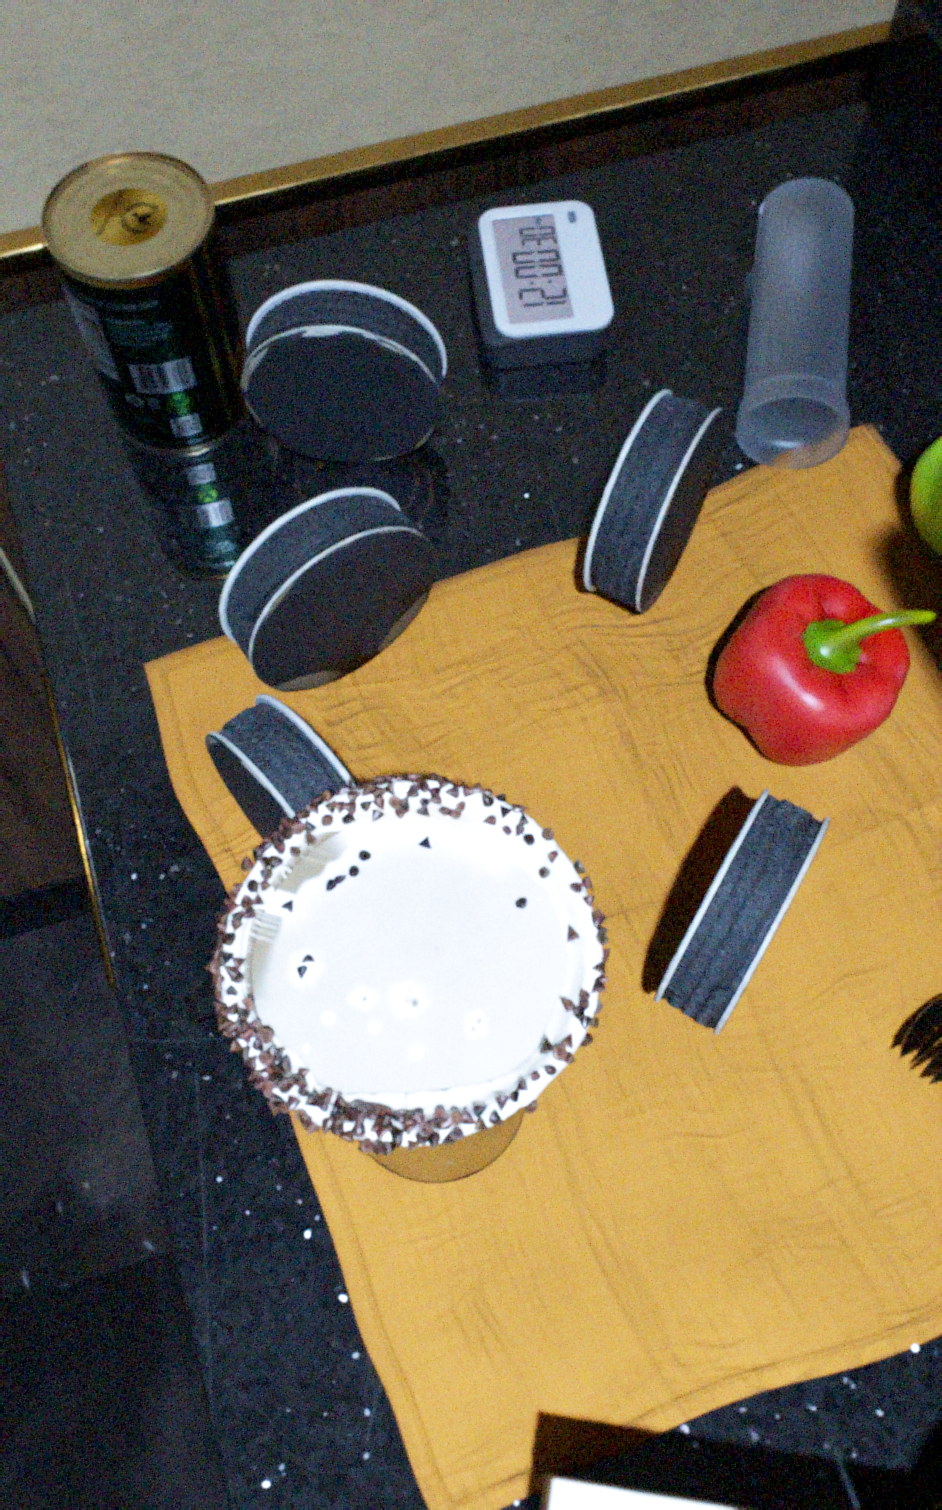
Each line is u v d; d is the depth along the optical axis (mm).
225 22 719
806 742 615
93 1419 1375
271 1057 426
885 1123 594
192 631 700
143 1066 609
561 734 672
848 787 659
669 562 683
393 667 689
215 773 667
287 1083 422
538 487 734
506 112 821
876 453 738
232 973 437
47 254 789
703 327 777
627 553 634
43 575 715
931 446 677
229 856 649
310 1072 433
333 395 693
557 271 762
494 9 760
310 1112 419
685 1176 586
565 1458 542
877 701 608
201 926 636
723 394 757
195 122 764
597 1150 591
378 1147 415
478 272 767
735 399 756
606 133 841
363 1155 591
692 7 798
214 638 698
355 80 772
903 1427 546
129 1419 1375
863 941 627
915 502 681
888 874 640
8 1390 1387
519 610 702
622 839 649
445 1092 430
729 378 762
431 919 456
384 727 675
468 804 465
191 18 711
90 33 702
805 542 716
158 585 712
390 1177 588
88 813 660
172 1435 1368
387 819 471
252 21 723
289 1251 577
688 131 859
